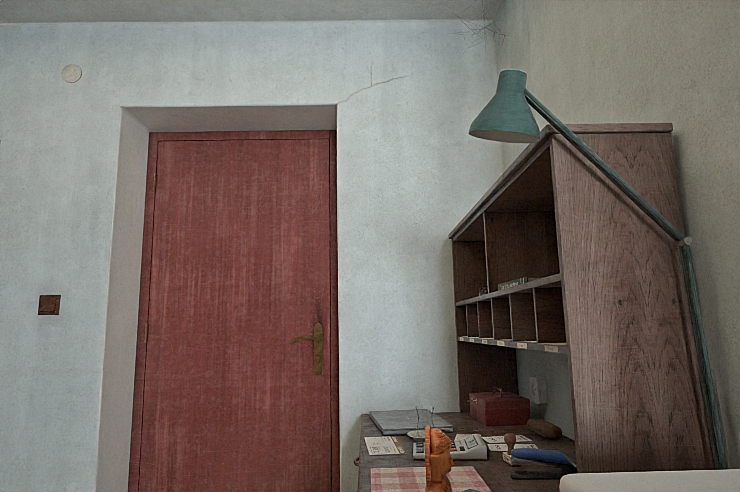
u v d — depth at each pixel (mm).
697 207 887
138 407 2159
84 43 2158
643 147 928
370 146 2101
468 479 1057
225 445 2138
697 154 884
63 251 2001
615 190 913
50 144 2077
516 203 1398
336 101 2133
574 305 875
